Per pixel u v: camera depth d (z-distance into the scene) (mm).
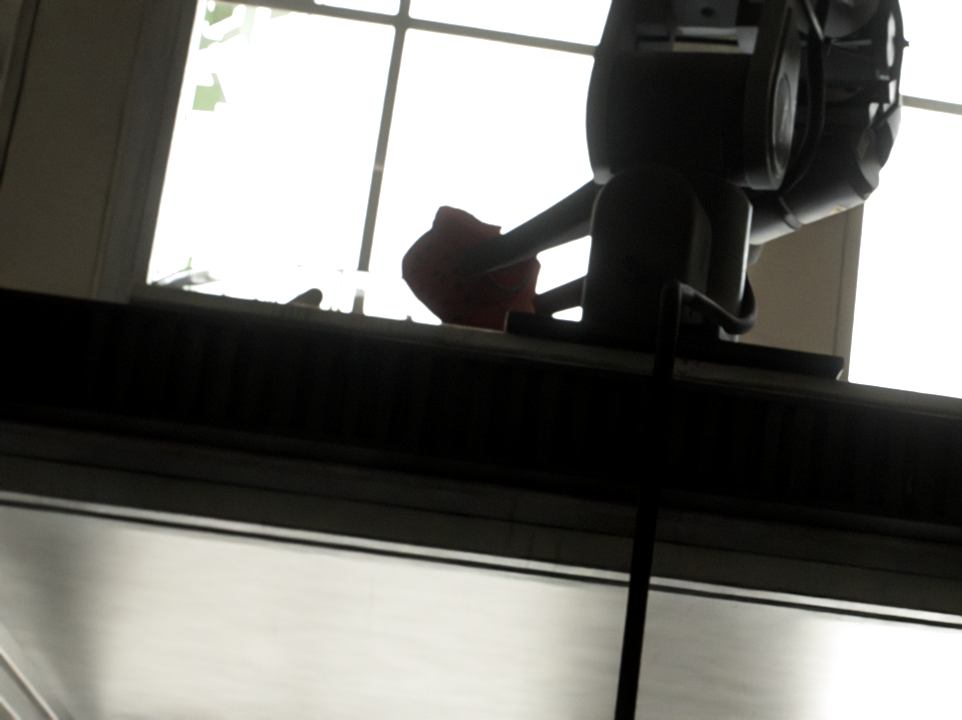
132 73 2421
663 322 933
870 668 1352
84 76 2414
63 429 956
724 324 1032
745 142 1071
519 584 1222
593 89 1077
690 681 1437
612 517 1001
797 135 1532
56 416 931
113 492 954
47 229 2372
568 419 959
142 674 1596
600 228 1032
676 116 1072
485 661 1434
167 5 2062
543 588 1226
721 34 1147
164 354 931
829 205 1537
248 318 986
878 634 1263
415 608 1303
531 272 1612
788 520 989
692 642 1325
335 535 969
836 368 1015
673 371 1013
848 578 1005
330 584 1263
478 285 1590
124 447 967
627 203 1033
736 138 1071
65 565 1279
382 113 2488
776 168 1087
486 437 948
